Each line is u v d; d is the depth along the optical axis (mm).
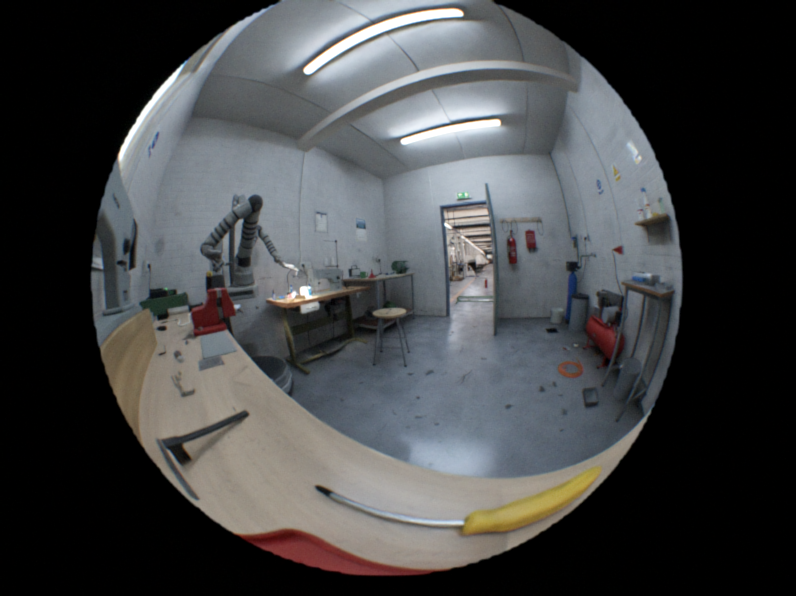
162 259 727
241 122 1160
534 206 2360
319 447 109
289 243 2114
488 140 2134
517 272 2690
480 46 396
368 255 3500
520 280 2670
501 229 2770
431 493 59
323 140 2182
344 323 2925
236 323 1488
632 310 428
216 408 113
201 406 100
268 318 1843
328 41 452
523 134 1680
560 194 2002
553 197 2104
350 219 3079
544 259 2384
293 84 930
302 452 98
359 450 111
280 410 151
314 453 100
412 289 3465
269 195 1806
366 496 60
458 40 407
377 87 1242
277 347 1902
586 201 1237
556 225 2168
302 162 2155
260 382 200
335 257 2799
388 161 3095
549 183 2090
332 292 2087
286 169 1953
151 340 137
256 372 224
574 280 1769
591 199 1087
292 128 1709
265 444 94
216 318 408
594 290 1310
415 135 2220
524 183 2382
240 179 1431
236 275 926
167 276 792
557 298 2275
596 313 998
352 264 3125
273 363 1313
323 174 2515
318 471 80
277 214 1936
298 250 2234
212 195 1170
